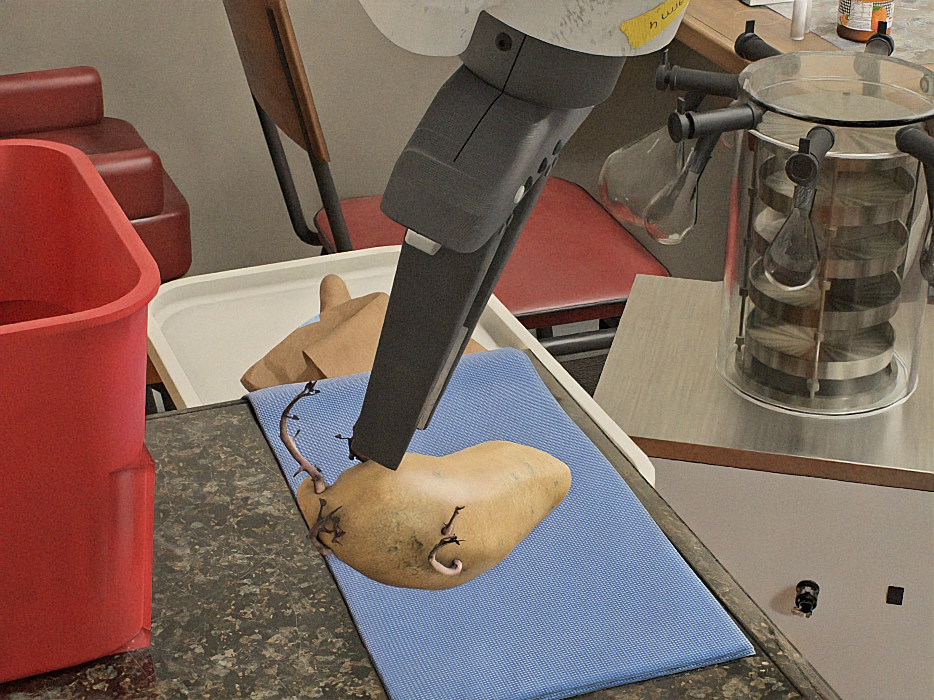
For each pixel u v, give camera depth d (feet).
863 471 5.204
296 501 3.070
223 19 8.257
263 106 6.912
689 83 5.407
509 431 3.275
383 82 8.698
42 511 2.488
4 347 2.333
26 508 2.475
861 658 5.514
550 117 1.754
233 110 8.475
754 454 5.263
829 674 5.569
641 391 5.567
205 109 8.421
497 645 2.712
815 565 5.397
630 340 5.867
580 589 2.844
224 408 3.355
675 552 2.933
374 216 7.729
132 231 2.591
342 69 8.588
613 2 1.646
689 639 2.726
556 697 2.611
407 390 2.014
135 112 8.300
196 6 8.181
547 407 3.349
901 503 5.231
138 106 8.292
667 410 5.464
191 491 3.099
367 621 2.766
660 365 5.717
